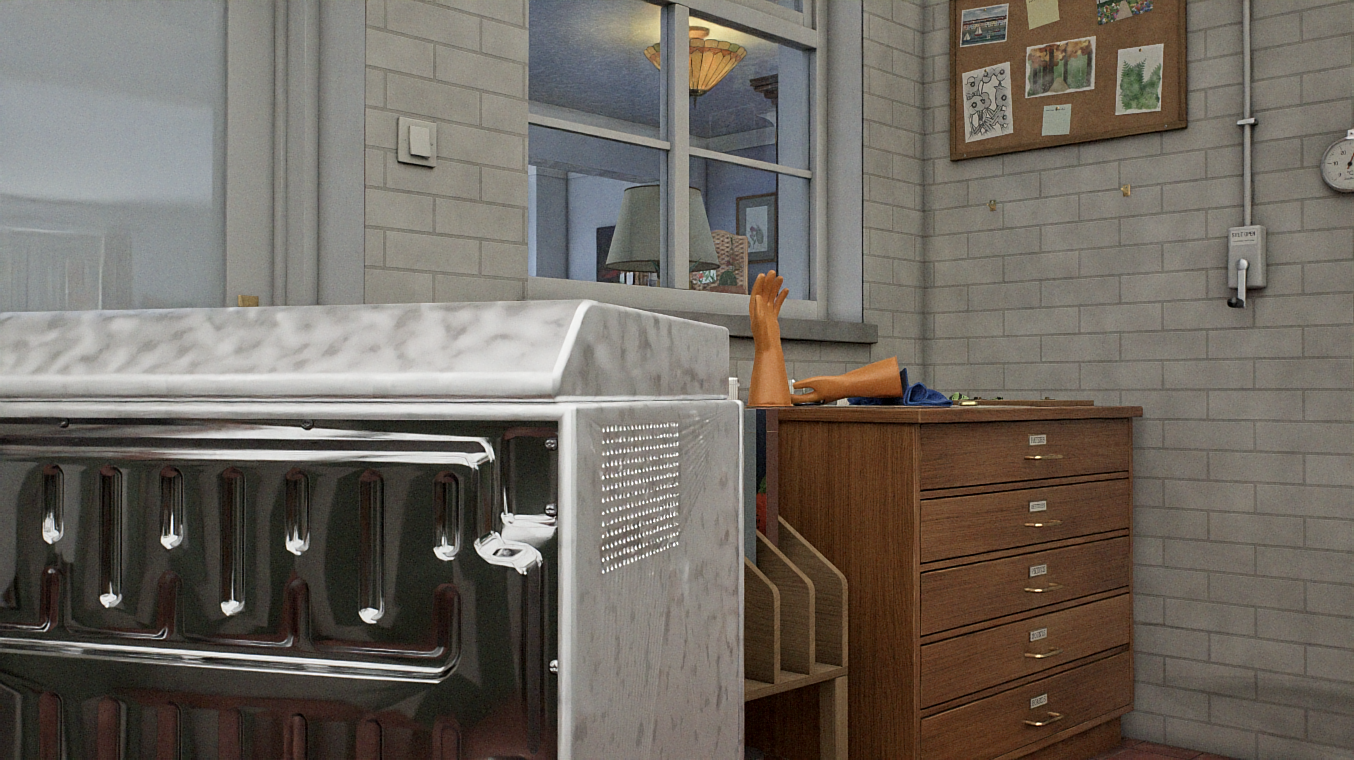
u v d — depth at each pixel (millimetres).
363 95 2401
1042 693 2901
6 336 1284
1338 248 2988
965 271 3668
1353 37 2971
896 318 3657
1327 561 2996
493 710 1089
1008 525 2801
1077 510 3037
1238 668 3132
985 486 2736
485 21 2601
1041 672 2906
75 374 1212
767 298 2891
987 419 2699
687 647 1380
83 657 1211
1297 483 3044
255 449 1163
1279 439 3073
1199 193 3212
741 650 1613
